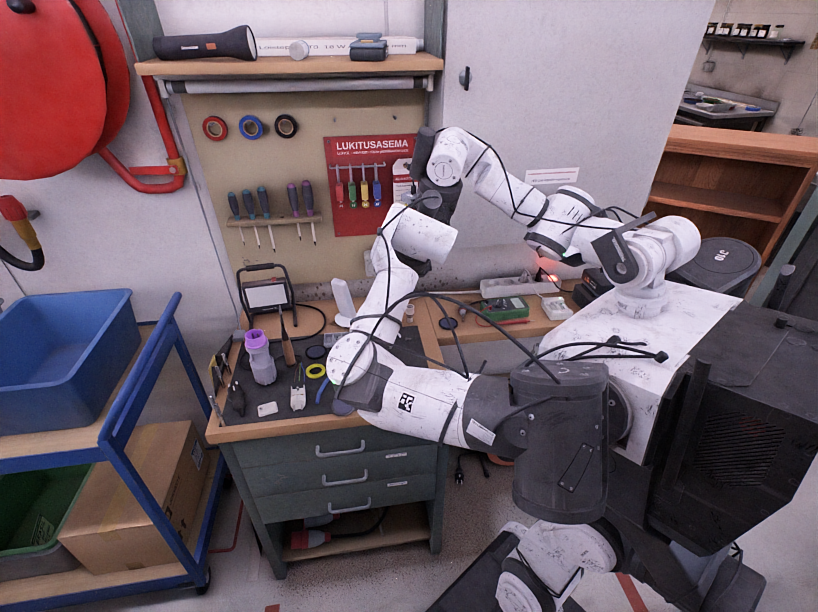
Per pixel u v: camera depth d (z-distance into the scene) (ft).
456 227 3.945
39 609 4.537
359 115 3.775
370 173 4.074
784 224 7.100
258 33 3.372
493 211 3.905
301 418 3.499
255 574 5.221
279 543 4.993
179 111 3.605
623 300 1.800
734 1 13.719
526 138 3.556
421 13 3.451
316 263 4.570
